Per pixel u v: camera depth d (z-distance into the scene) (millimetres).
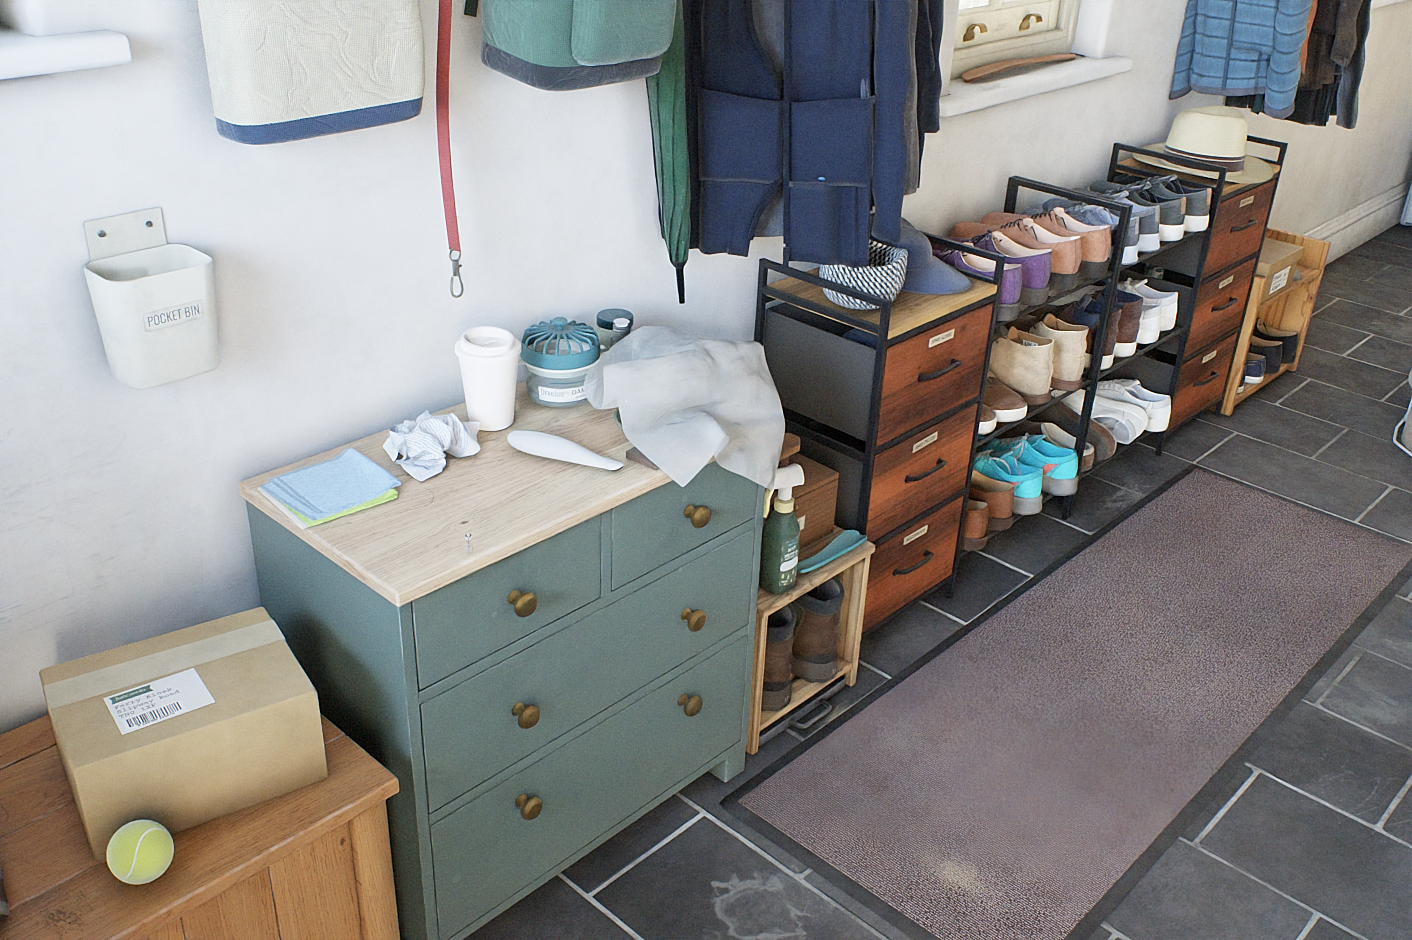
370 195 1731
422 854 1712
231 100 1454
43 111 1395
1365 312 4405
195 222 1565
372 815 1559
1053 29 3050
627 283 2153
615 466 1762
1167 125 3454
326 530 1612
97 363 1538
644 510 1799
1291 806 2242
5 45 1319
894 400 2308
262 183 1611
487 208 1883
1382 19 4392
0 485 1504
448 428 1759
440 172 1743
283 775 1501
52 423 1523
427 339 1887
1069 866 2088
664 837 2117
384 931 1651
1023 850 2115
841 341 2298
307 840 1473
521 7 1656
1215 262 3206
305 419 1781
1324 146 4415
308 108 1503
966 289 2390
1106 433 3115
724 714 2146
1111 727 2401
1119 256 2780
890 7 2014
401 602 1508
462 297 1907
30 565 1565
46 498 1550
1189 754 2342
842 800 2202
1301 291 3832
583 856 2074
